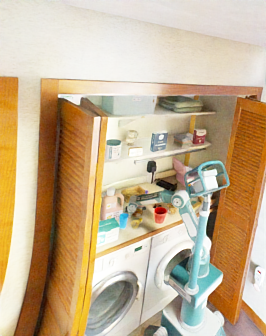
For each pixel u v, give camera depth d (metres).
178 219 2.323
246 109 2.223
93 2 0.976
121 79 1.476
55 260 1.464
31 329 1.504
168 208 2.350
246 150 2.266
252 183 2.239
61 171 1.390
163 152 2.454
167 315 1.963
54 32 1.215
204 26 1.213
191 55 1.755
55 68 1.252
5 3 1.086
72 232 1.326
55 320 1.458
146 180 2.851
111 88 1.435
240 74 2.128
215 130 2.821
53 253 1.490
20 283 1.409
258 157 2.182
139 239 2.047
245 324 2.482
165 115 2.362
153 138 2.407
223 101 2.727
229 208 2.398
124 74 1.480
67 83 1.287
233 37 1.660
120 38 1.418
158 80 1.634
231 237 2.410
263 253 2.423
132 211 2.010
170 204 2.346
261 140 2.151
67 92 1.297
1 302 1.385
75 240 1.296
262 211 2.418
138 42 1.489
